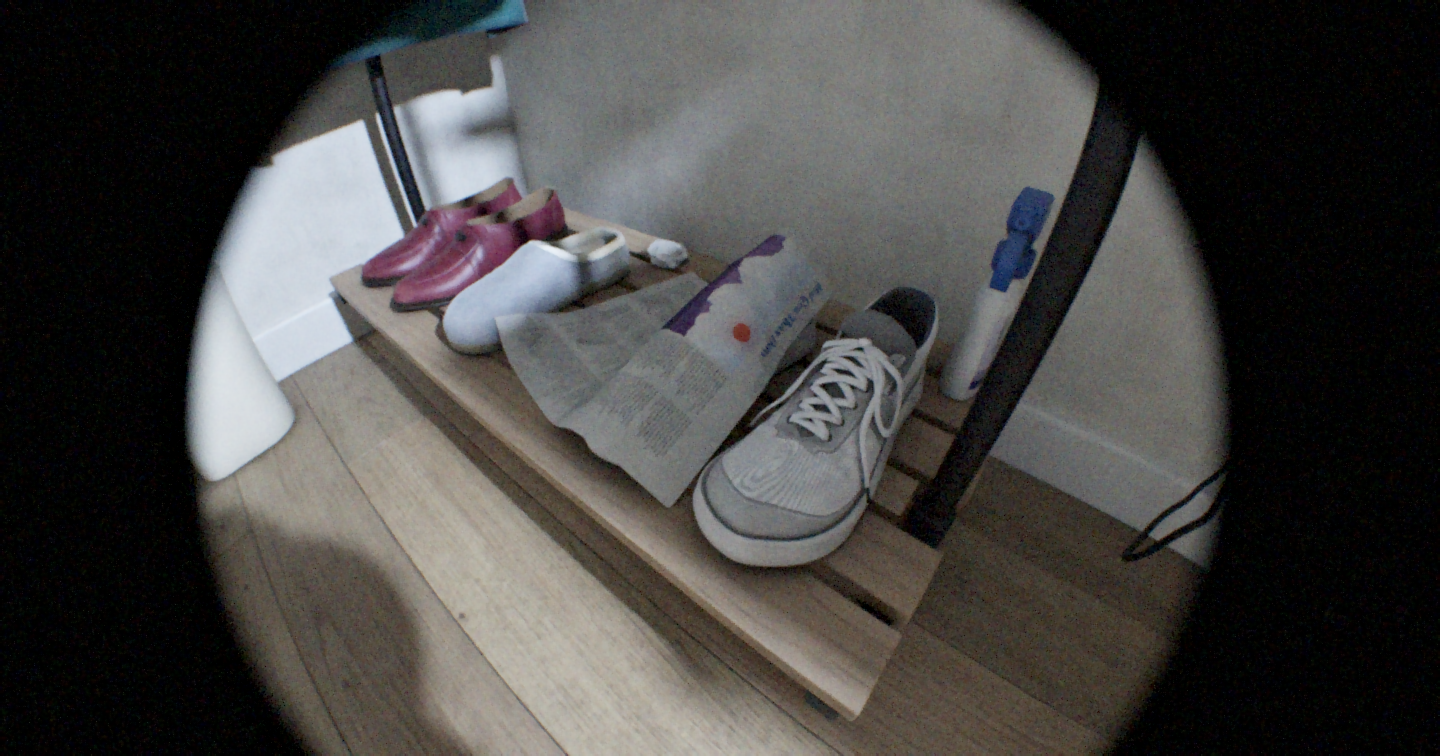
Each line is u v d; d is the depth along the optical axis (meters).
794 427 0.332
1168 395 0.425
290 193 0.636
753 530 0.288
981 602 0.457
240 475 0.578
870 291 0.607
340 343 0.806
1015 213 0.304
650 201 0.774
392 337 0.537
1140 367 0.434
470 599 0.464
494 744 0.366
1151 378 0.431
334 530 0.519
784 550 0.293
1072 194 0.190
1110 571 0.472
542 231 0.664
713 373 0.379
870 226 0.557
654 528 0.343
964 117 0.423
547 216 0.661
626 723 0.383
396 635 0.432
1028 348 0.240
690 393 0.371
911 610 0.295
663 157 0.702
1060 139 0.378
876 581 0.310
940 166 0.466
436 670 0.409
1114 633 0.420
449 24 0.568
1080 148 0.370
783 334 0.415
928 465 0.385
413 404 0.687
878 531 0.339
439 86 0.744
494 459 0.606
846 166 0.533
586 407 0.375
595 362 0.491
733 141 0.610
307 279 0.722
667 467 0.355
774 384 0.464
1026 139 0.398
